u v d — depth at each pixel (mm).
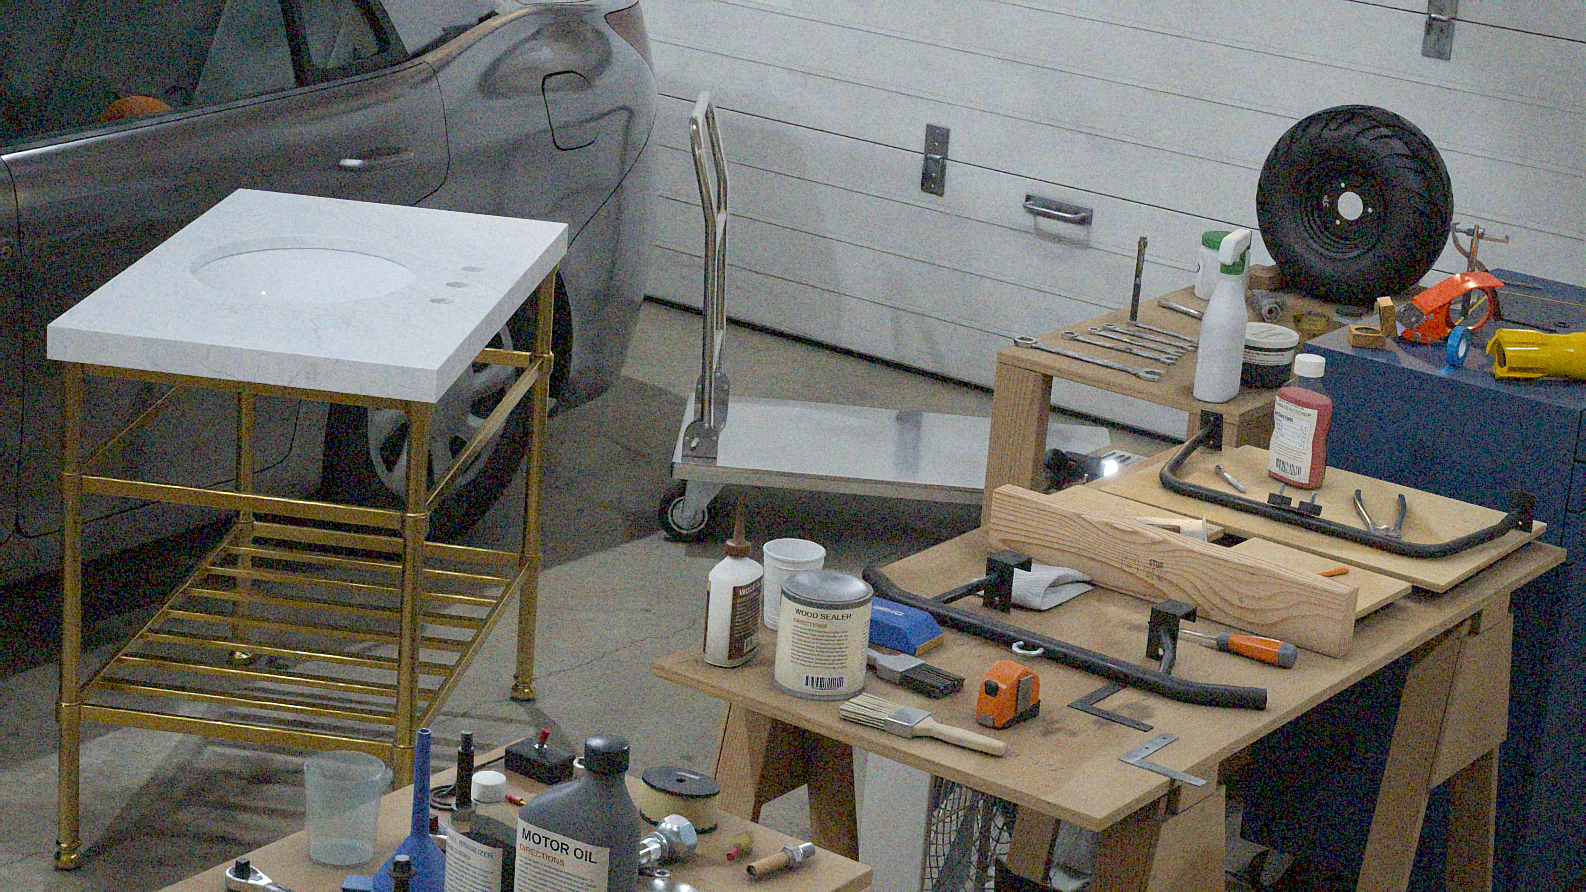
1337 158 5589
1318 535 4321
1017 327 7506
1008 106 7398
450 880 2823
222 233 5107
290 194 5390
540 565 5499
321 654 5005
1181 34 7088
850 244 7744
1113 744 3644
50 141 5237
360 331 4632
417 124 5897
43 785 5089
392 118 5836
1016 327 7507
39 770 5143
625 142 6424
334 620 5873
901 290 7681
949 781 4686
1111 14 7185
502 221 5324
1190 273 7202
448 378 4558
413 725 4664
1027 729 3667
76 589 4671
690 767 5355
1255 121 7027
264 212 5258
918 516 6699
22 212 5154
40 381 5254
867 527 6606
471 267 5034
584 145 6307
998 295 7520
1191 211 7170
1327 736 4853
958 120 7488
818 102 7716
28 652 5613
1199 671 3886
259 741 4706
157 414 4982
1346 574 4177
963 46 7434
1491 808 4486
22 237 5162
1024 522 4196
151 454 5526
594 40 6404
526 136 6153
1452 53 6719
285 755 5274
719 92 7888
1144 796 3521
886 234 7675
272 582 6035
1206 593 4053
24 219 5160
